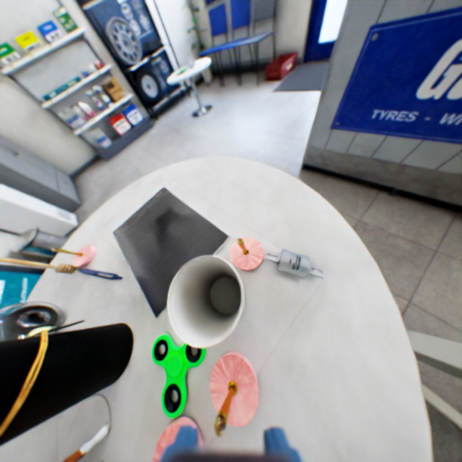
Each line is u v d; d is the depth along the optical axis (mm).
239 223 229
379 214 826
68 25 1713
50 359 116
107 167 2404
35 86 1875
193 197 293
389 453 99
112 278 240
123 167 2211
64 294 266
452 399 482
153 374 163
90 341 147
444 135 556
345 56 576
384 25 473
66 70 1969
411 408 105
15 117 1905
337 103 698
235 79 2676
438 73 472
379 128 663
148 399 153
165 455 56
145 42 2298
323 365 128
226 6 2216
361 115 671
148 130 2709
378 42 503
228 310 169
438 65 463
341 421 111
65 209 1898
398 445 100
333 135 811
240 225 227
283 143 1381
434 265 655
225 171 304
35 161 1981
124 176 2047
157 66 2599
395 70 522
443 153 592
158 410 146
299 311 152
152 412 147
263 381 135
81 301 246
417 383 110
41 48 1670
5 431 93
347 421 111
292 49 2078
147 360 172
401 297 636
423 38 447
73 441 154
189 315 129
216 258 127
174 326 109
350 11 497
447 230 702
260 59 2430
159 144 2237
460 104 487
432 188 694
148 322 194
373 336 128
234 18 2147
